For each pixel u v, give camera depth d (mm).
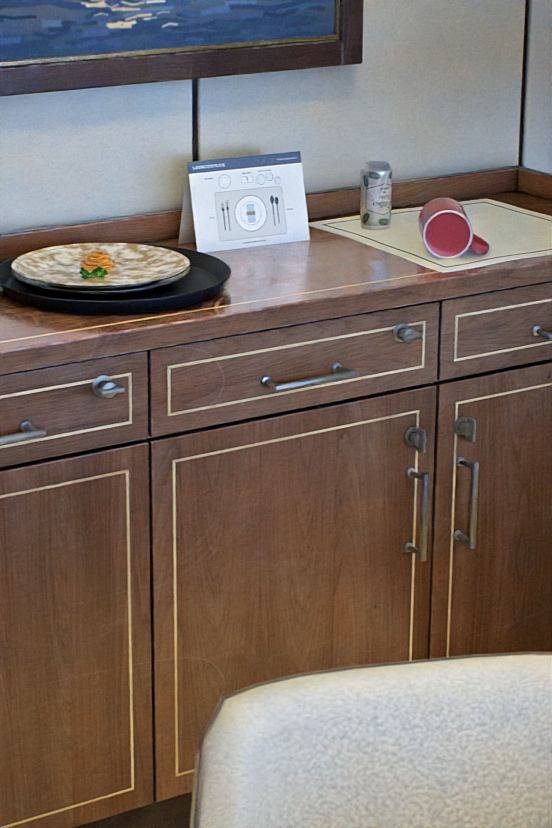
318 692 1882
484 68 3634
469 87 3627
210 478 2972
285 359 2989
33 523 2823
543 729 1931
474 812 1942
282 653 3140
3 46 3081
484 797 1940
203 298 2955
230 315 2896
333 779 1895
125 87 3239
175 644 3019
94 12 3151
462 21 3578
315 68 3431
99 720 2979
